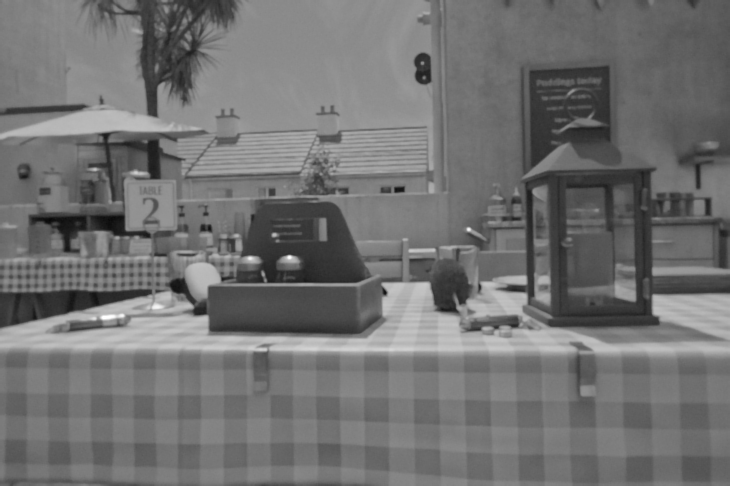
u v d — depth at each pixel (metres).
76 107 8.887
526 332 0.681
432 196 3.590
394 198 3.621
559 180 0.714
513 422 0.567
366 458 0.582
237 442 0.607
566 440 0.563
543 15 3.486
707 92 3.368
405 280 1.714
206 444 0.609
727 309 0.827
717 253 2.756
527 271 0.830
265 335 0.697
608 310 0.714
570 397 0.565
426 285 1.291
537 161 3.491
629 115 3.427
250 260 0.749
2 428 0.642
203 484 0.605
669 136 3.398
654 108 3.408
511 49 3.513
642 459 0.551
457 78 3.559
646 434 0.552
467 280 0.865
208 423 0.611
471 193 3.555
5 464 0.638
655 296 0.997
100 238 3.199
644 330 0.676
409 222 3.609
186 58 9.459
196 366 0.614
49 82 11.720
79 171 8.970
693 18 3.373
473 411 0.571
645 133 3.416
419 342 0.633
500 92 3.525
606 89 3.433
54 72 11.880
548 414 0.566
